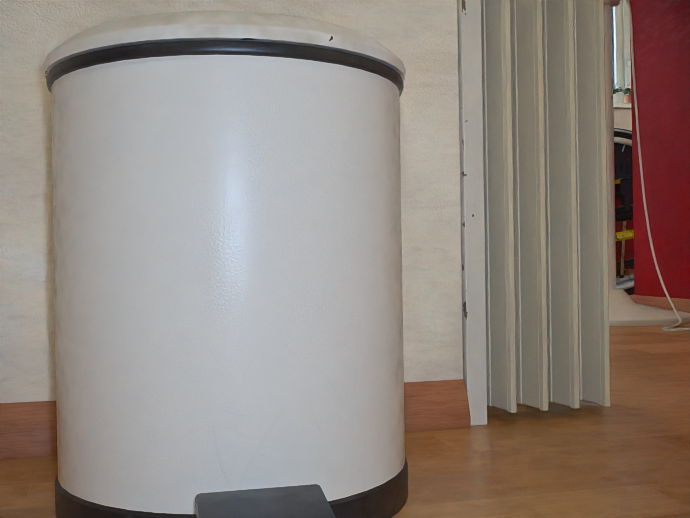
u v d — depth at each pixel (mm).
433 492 567
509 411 779
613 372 1117
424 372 782
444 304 787
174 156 452
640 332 1661
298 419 463
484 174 814
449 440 726
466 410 775
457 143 790
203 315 451
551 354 827
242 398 453
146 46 452
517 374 824
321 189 471
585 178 824
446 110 787
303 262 465
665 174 2112
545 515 513
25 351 699
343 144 481
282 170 459
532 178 796
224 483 452
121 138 461
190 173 451
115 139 463
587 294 824
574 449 684
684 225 2039
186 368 452
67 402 497
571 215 793
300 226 464
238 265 453
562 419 808
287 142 461
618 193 2886
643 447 686
